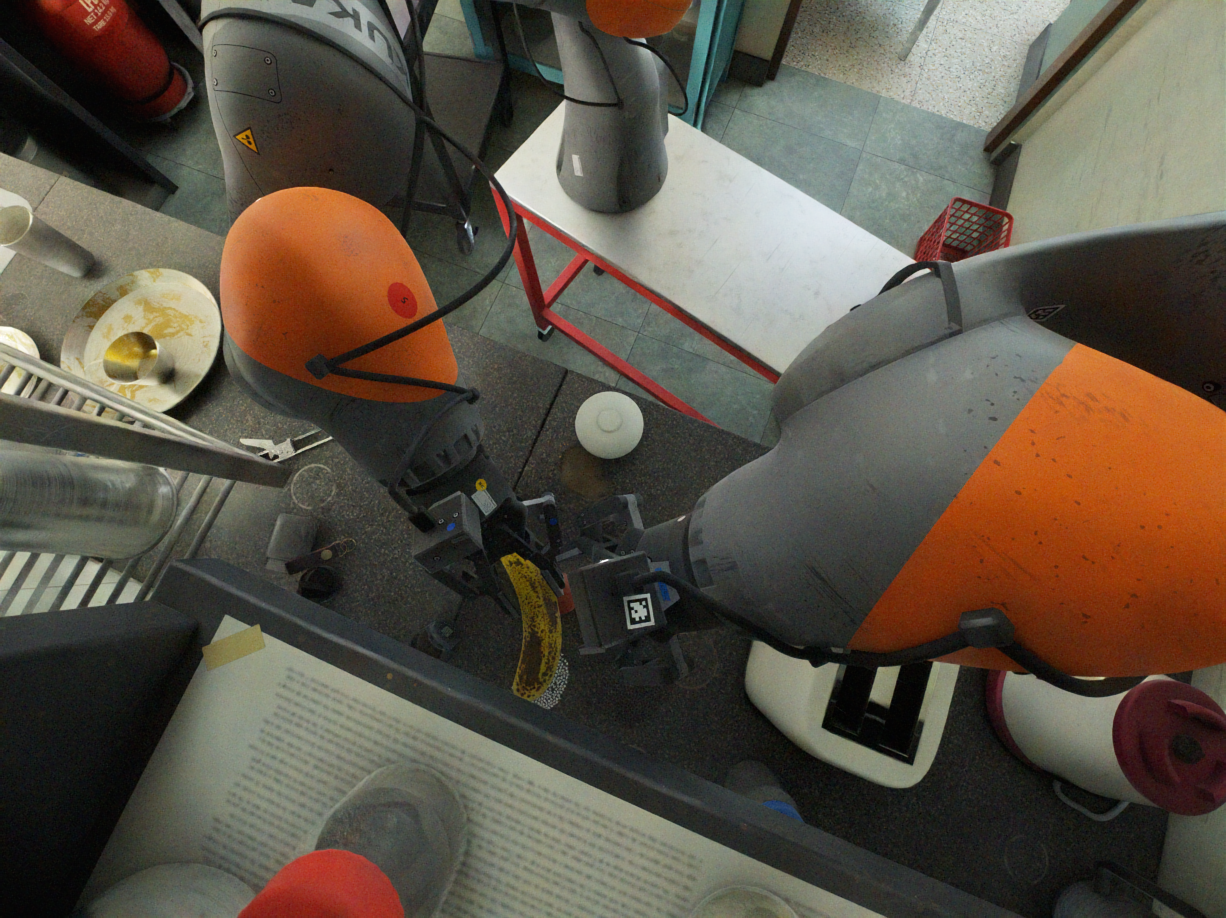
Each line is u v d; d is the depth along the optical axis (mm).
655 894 193
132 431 230
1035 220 1441
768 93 1849
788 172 1774
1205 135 964
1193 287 159
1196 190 940
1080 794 623
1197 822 594
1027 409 132
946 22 1922
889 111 1830
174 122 1841
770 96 1846
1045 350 141
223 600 217
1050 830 614
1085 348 145
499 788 201
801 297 878
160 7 1796
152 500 311
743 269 890
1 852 162
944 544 141
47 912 190
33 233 698
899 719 493
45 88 1340
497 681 657
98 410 343
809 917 191
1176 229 152
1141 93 1192
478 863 195
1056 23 1763
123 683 186
